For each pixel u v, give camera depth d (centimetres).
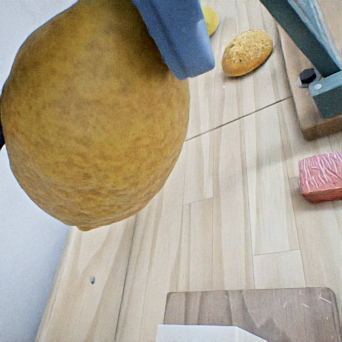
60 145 9.1
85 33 8.4
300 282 25.0
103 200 11.0
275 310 23.6
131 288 36.4
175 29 7.2
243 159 36.0
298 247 26.6
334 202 26.7
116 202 11.3
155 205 41.6
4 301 29.0
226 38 53.2
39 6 45.0
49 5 46.8
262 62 42.5
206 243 33.0
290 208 29.0
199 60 7.9
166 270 34.5
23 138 9.6
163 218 39.3
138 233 40.8
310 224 27.0
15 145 10.1
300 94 32.8
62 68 8.5
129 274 37.8
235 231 31.5
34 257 32.7
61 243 35.7
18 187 33.7
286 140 33.5
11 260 30.7
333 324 20.9
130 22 8.5
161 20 7.0
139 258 38.2
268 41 42.0
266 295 24.6
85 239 35.0
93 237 35.9
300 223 27.6
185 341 21.2
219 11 60.4
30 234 33.1
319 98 27.4
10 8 40.7
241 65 42.6
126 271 38.4
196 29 7.3
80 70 8.5
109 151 9.3
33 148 9.5
